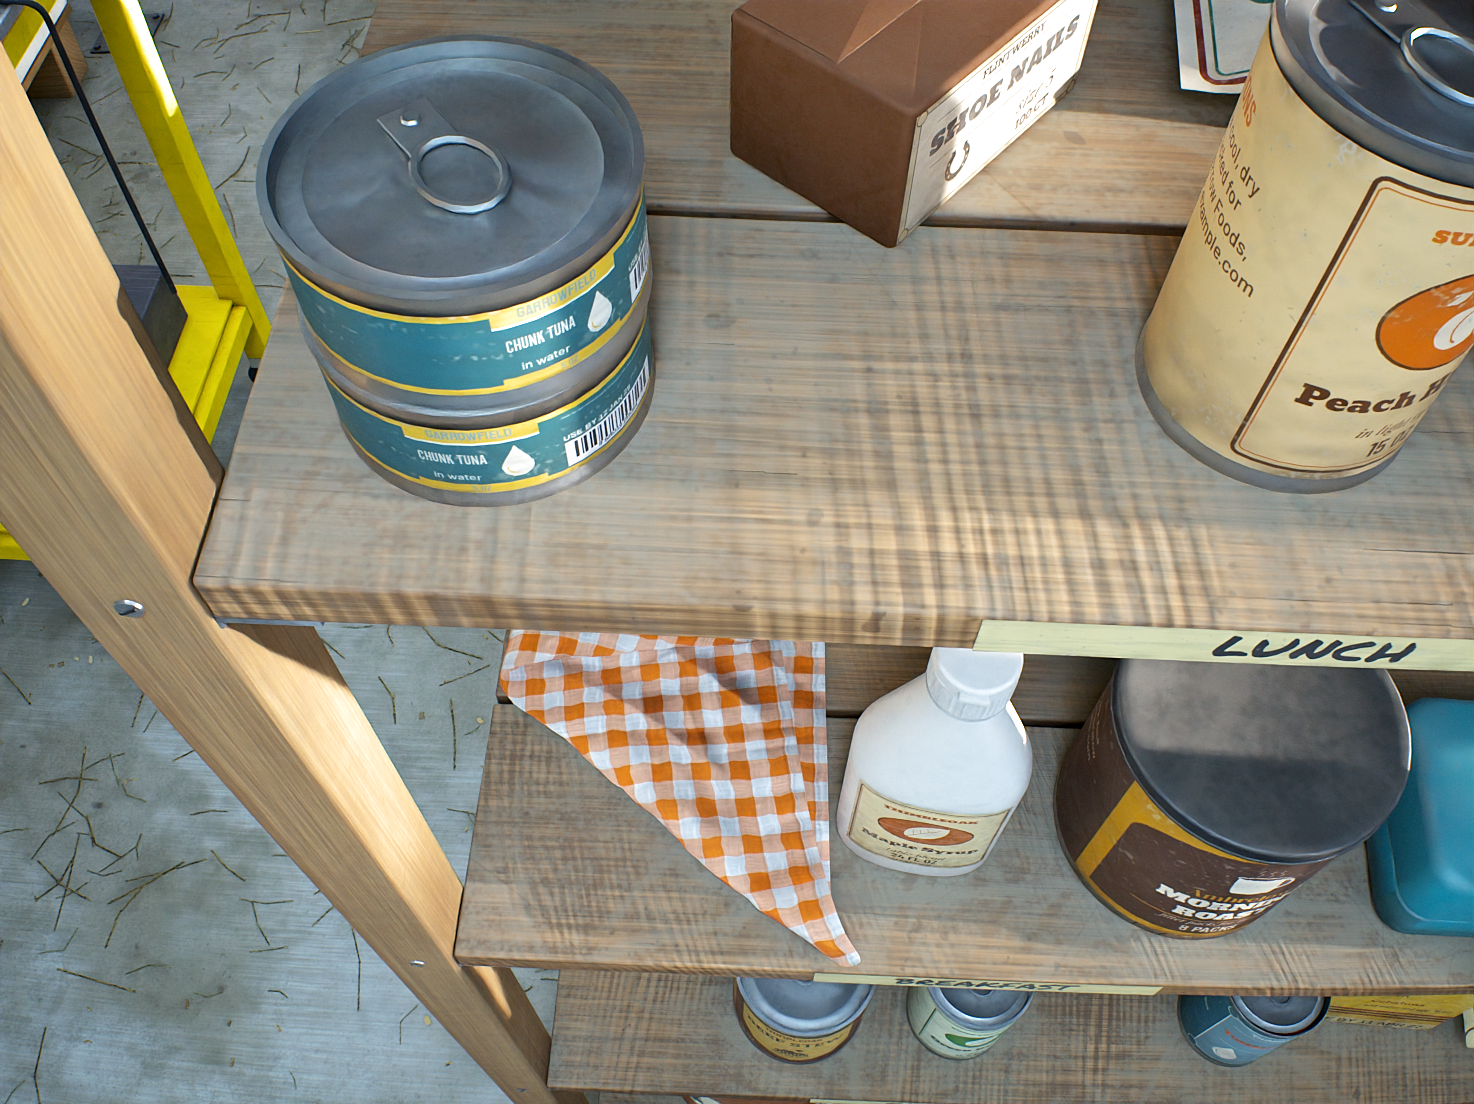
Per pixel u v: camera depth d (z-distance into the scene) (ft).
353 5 8.210
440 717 5.580
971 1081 3.115
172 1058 4.796
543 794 2.175
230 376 5.793
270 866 5.213
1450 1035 3.177
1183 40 1.353
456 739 5.527
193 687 1.190
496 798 2.170
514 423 0.988
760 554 1.053
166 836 5.267
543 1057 3.043
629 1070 3.112
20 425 0.845
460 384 0.941
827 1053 3.077
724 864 2.079
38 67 7.210
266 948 5.037
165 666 1.154
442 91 0.994
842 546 1.059
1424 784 1.972
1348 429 1.021
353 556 1.044
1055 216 1.270
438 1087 4.780
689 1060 3.127
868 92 1.118
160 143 5.095
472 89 0.996
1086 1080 3.120
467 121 0.976
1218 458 1.099
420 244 0.907
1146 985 2.033
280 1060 4.812
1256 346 0.990
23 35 3.918
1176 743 1.773
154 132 5.046
